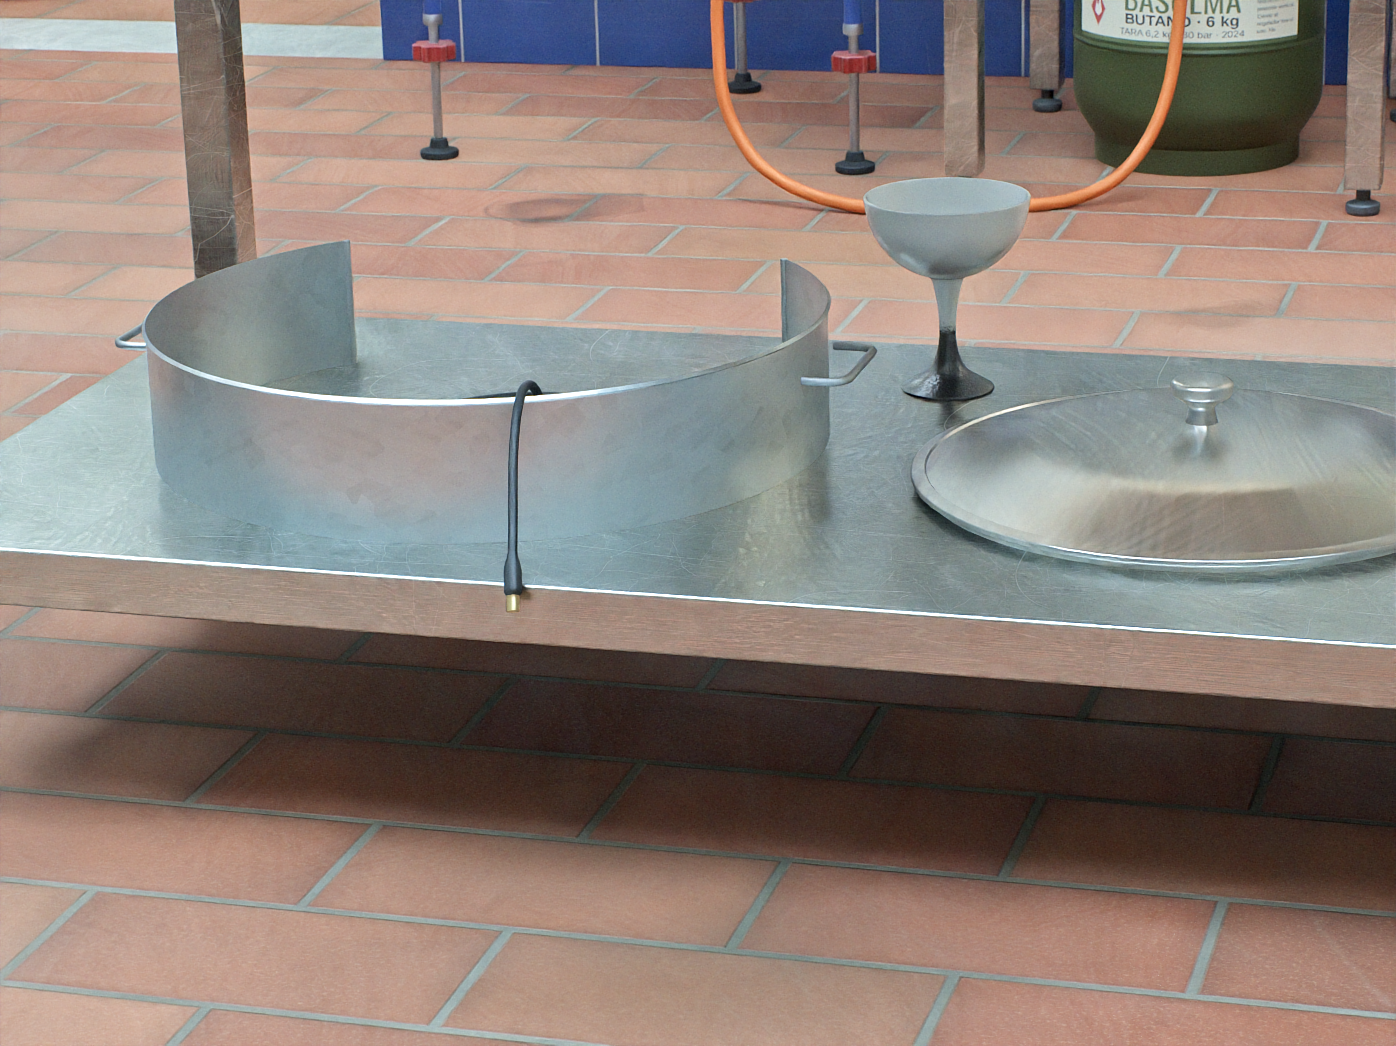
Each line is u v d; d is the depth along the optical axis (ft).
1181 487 7.197
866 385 8.375
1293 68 13.282
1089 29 13.414
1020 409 7.977
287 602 7.221
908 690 8.252
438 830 7.532
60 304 12.000
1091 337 11.211
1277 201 12.954
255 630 8.782
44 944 7.033
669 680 8.361
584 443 7.288
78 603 7.364
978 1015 6.611
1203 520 7.096
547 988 6.775
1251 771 7.718
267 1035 6.615
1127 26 13.237
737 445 7.498
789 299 8.298
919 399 8.247
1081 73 13.537
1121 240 12.444
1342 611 6.767
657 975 6.816
